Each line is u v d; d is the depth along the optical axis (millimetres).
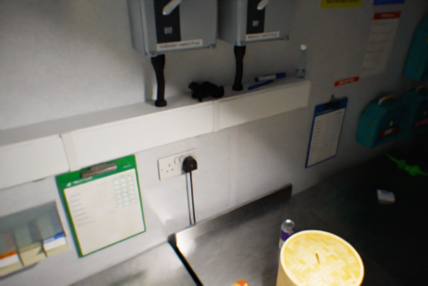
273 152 1461
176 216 1287
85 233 1067
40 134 796
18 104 806
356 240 1390
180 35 852
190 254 1249
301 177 1678
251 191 1491
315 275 990
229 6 952
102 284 1132
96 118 884
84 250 1093
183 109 979
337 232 1388
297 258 1045
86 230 1065
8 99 789
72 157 841
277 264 1229
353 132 1782
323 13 1270
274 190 1516
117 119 884
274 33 1028
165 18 810
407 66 1768
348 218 1506
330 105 1525
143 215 1177
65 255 1071
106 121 871
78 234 1054
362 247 1358
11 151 752
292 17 1189
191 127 1019
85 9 801
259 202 1470
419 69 1741
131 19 852
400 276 1242
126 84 943
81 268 1131
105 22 840
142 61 941
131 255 1238
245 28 958
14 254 848
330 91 1508
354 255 1080
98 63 874
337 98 1505
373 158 1974
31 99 818
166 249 1279
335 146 1719
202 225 1315
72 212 1008
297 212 1483
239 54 1047
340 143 1754
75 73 851
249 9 938
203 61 1056
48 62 805
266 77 1204
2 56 746
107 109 935
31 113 832
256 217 1442
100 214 1070
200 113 1016
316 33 1295
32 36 762
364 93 1679
